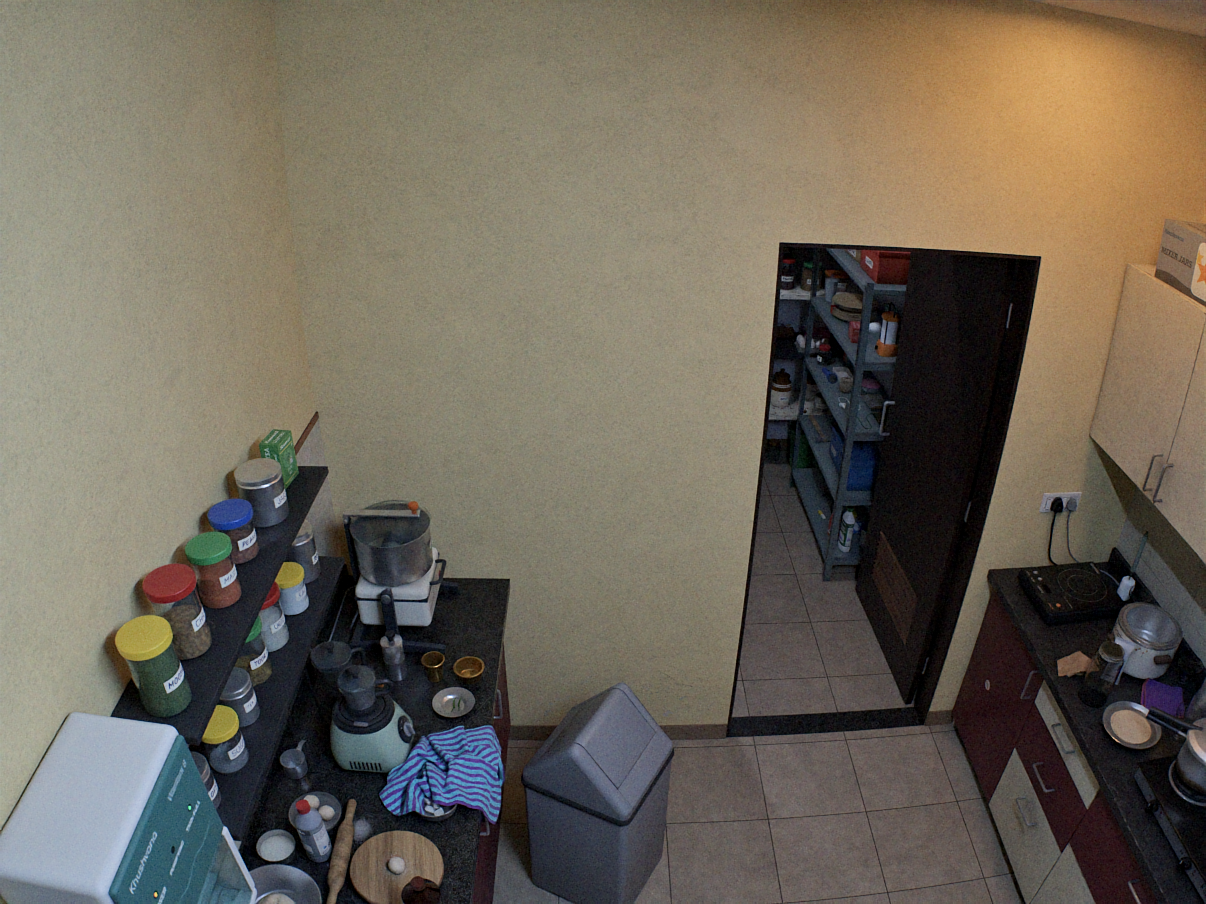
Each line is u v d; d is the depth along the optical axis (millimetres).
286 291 2493
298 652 2054
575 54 2286
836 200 2473
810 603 4300
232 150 2025
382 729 2227
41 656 1222
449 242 2542
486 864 2538
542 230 2526
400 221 2510
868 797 3168
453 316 2651
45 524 1265
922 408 3486
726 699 3398
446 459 2884
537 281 2599
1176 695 2380
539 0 2213
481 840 2450
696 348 2698
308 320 2654
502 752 3107
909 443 3639
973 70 2270
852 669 3851
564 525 3004
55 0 1167
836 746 3429
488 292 2615
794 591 4392
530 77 2316
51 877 974
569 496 2949
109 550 1481
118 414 1527
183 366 1817
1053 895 2356
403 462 2890
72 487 1356
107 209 1445
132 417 1584
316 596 2257
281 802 2162
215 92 1885
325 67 2290
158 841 1138
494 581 3093
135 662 1399
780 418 5203
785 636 4079
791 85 2317
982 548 3060
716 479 2917
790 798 3193
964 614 3209
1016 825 2713
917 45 2246
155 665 1398
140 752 1212
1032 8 2166
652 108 2357
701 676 3336
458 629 2855
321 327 2665
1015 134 2354
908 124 2358
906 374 3657
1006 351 2801
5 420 1154
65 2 1198
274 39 2236
